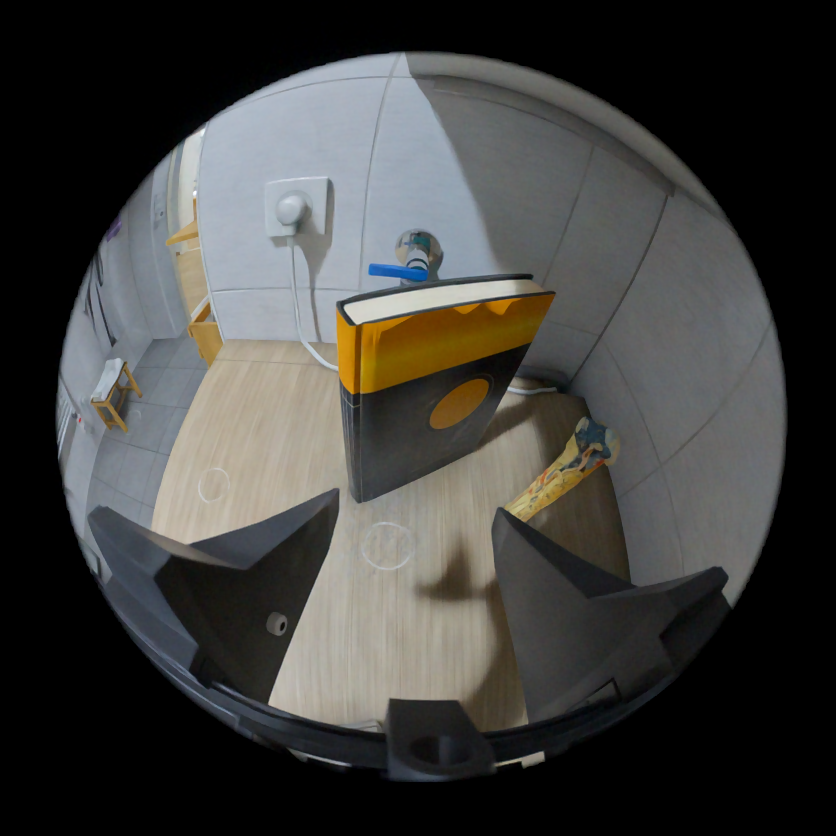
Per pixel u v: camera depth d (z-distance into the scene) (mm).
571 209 285
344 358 164
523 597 71
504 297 182
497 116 190
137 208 658
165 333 1571
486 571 300
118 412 1177
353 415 197
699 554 194
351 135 216
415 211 308
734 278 140
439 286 181
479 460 386
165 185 736
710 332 211
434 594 278
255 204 272
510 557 83
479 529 330
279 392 398
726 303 170
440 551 308
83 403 784
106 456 986
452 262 367
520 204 291
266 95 117
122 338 1174
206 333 466
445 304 170
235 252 324
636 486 343
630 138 119
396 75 136
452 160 250
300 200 264
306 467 341
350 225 319
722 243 137
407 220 318
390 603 266
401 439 255
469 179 270
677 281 256
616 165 206
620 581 52
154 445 1149
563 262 352
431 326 167
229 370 407
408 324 157
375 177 268
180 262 2370
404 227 326
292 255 321
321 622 240
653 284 307
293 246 313
